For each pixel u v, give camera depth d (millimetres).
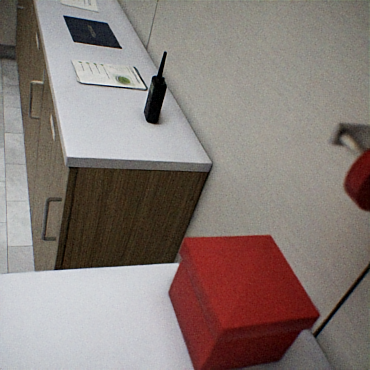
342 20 707
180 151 1103
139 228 1178
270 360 678
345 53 699
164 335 668
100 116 1127
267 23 897
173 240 1256
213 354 602
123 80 1318
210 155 1120
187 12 1263
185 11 1277
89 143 1016
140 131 1125
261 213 907
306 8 787
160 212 1163
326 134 735
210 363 618
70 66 1304
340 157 705
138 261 1270
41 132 1519
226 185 1042
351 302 681
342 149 701
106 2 1891
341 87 706
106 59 1420
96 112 1137
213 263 634
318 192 751
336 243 711
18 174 2262
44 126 1437
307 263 775
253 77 941
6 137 2479
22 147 2449
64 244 1133
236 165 1001
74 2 1762
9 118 2634
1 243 1884
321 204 744
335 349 711
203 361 610
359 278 672
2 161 2307
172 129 1181
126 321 669
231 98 1026
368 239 652
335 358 711
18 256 1856
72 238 1124
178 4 1325
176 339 669
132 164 1025
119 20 1757
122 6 1892
